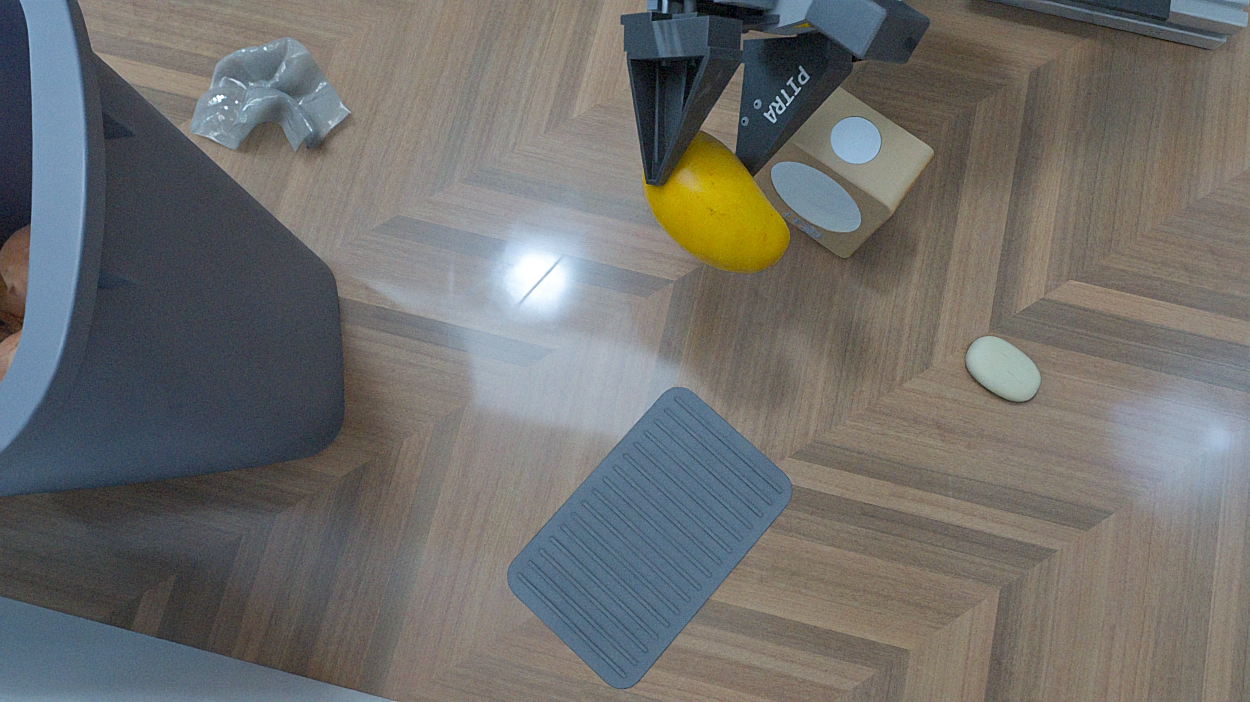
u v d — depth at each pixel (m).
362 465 0.642
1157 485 0.642
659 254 0.678
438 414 0.651
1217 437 0.650
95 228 0.290
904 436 0.649
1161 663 0.616
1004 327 0.667
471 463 0.643
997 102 0.707
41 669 0.505
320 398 0.590
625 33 0.396
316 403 0.580
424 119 0.702
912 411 0.653
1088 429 0.651
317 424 0.590
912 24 0.338
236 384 0.445
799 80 0.428
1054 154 0.698
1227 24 0.682
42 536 0.630
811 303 0.670
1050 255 0.680
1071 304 0.671
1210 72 0.714
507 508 0.636
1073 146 0.700
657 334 0.665
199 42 0.715
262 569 0.626
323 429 0.608
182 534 0.631
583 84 0.709
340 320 0.666
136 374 0.346
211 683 0.552
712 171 0.428
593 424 0.650
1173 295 0.673
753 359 0.661
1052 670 0.614
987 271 0.677
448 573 0.626
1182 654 0.617
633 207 0.686
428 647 0.615
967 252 0.680
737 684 0.611
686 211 0.430
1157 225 0.686
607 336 0.664
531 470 0.642
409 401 0.653
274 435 0.523
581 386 0.656
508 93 0.707
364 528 0.633
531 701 0.608
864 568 0.628
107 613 0.619
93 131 0.295
